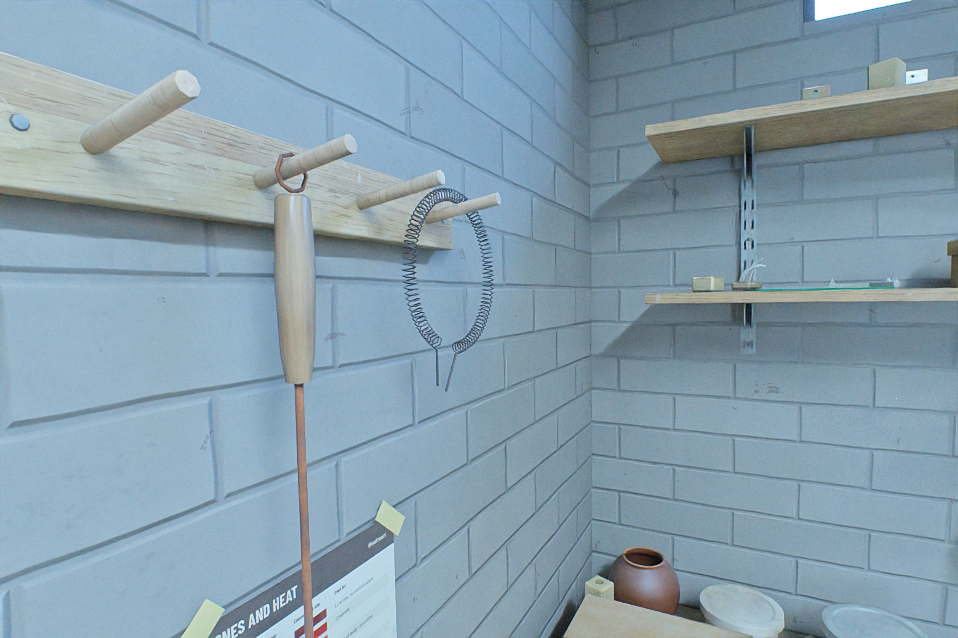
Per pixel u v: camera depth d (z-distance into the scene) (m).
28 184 0.226
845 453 0.915
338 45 0.430
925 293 0.679
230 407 0.343
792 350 0.947
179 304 0.311
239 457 0.349
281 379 0.381
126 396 0.285
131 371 0.287
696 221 1.015
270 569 0.372
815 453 0.937
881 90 0.690
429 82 0.554
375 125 0.474
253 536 0.359
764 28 0.941
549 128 0.886
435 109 0.565
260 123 0.362
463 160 0.621
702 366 1.023
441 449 0.581
